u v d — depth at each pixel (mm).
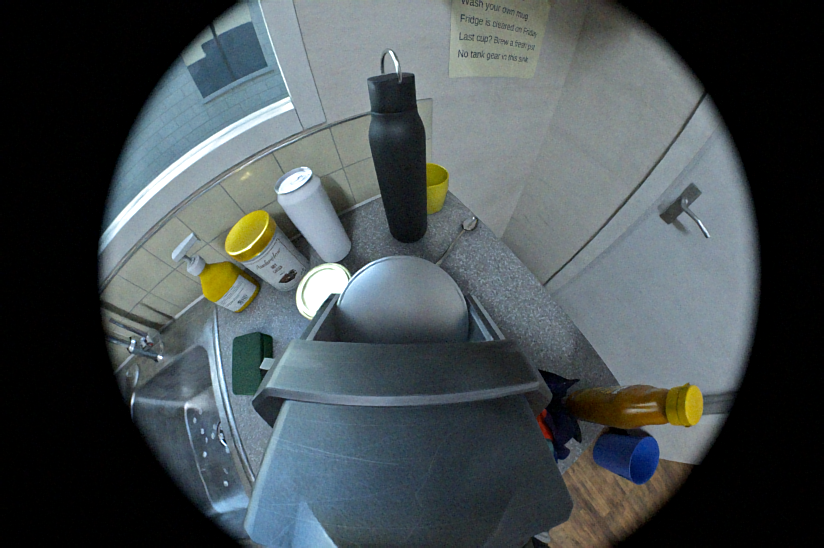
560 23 241
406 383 57
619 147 394
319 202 242
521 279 333
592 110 398
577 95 406
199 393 337
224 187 221
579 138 485
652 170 343
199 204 206
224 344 266
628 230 519
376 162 227
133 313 188
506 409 52
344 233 325
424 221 335
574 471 732
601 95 350
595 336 875
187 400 317
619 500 562
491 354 70
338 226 300
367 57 207
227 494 217
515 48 279
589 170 516
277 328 288
